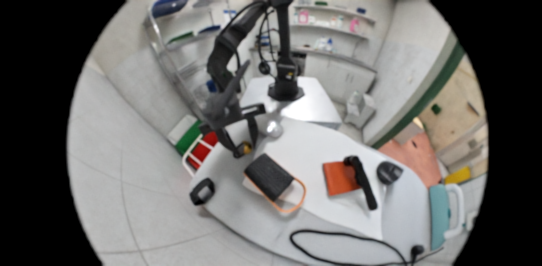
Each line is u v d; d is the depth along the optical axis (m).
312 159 0.254
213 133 0.935
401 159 1.080
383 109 0.913
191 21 0.437
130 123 0.216
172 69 0.646
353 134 1.380
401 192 0.174
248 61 0.083
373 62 1.123
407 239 0.091
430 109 1.144
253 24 0.123
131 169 0.094
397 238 0.107
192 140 1.022
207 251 0.095
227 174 0.240
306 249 0.146
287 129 0.308
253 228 0.175
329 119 0.384
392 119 0.745
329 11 0.745
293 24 1.128
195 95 0.921
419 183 0.168
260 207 0.199
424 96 0.323
